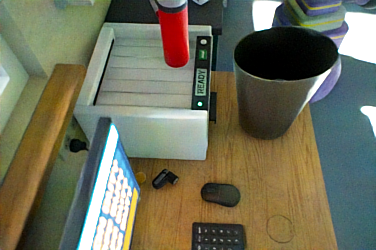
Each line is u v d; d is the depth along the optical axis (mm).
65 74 731
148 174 923
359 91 2044
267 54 914
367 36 2344
